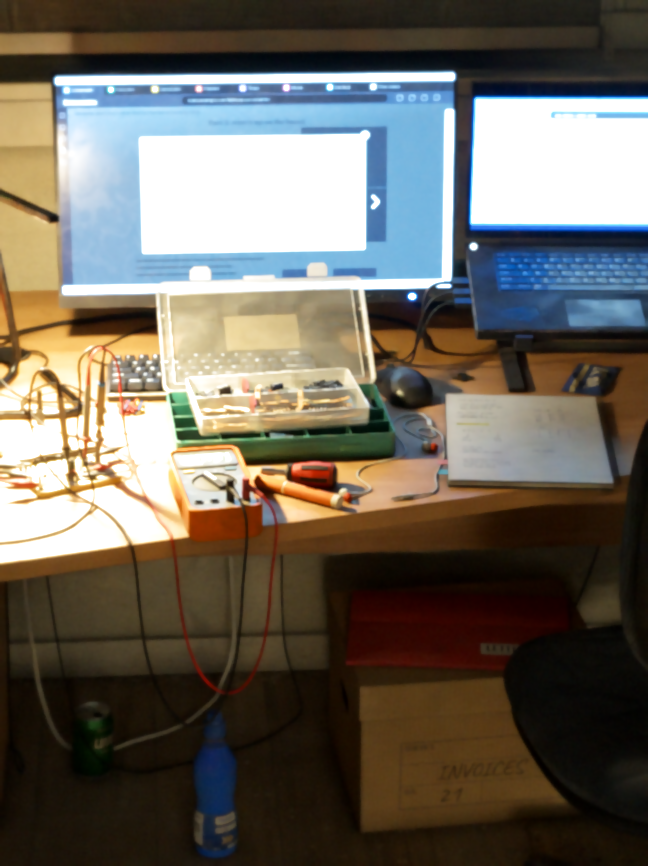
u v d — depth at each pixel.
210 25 3.308
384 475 2.717
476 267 3.034
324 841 3.273
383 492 2.667
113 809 3.352
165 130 2.983
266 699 3.678
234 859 3.226
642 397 2.976
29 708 3.643
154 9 3.291
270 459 2.751
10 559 2.482
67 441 2.682
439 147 3.021
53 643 3.715
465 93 3.363
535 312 2.933
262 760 3.491
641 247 3.087
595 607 3.789
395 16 3.325
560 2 3.338
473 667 3.242
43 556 2.490
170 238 3.027
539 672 2.756
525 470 2.711
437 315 3.292
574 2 3.340
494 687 3.227
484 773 3.287
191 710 3.641
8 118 3.326
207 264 3.042
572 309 2.941
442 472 2.705
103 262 3.029
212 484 2.595
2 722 3.422
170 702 3.666
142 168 2.995
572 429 2.839
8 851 3.241
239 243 3.037
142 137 2.983
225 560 3.697
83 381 3.018
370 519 2.619
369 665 3.251
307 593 3.733
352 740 3.313
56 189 2.995
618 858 3.235
